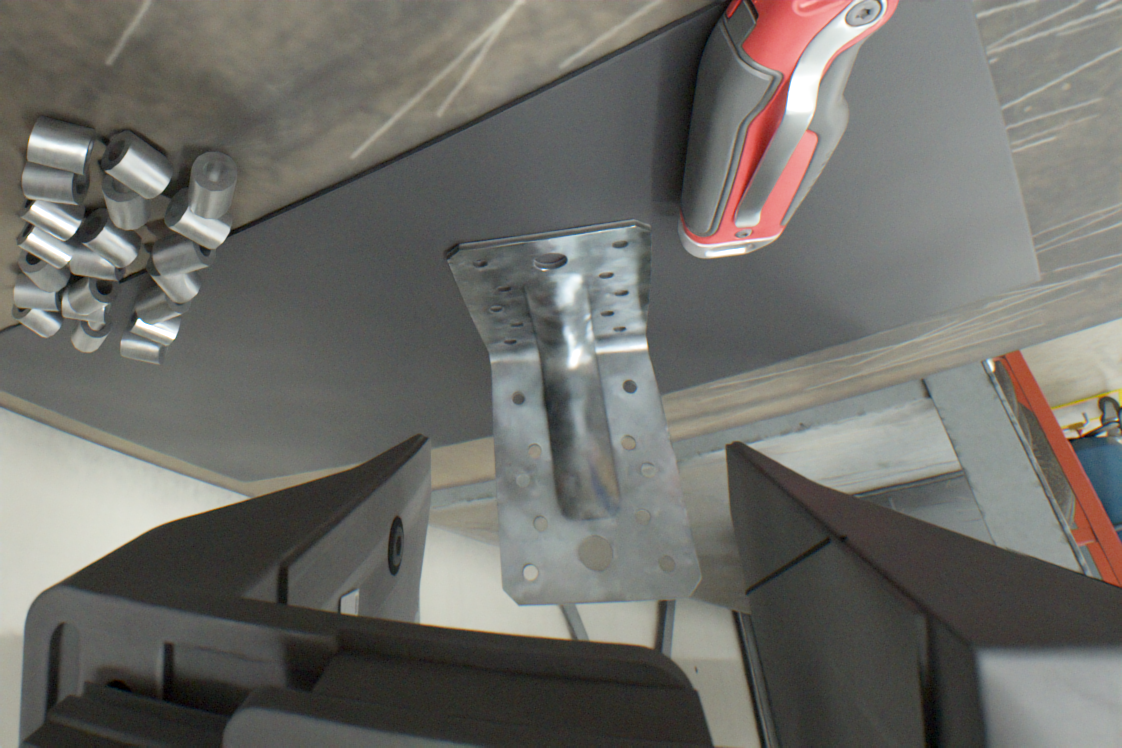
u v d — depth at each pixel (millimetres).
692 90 182
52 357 330
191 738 52
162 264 232
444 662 55
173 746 51
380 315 274
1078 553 291
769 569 91
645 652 52
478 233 231
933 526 71
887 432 415
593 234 223
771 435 425
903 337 279
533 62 182
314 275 256
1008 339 280
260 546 77
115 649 61
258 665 59
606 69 179
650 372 263
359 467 110
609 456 246
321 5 174
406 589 108
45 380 353
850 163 198
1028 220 214
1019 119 186
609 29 173
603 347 274
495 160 206
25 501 397
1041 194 209
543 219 224
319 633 57
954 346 284
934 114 183
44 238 237
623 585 217
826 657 71
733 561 697
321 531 83
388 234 235
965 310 262
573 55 180
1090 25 161
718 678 868
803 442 428
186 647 61
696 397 326
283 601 71
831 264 236
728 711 846
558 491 244
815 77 145
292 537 80
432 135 204
